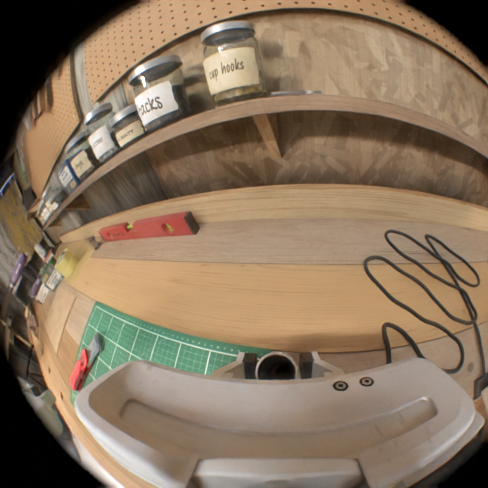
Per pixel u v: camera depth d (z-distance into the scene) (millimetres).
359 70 147
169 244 356
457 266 209
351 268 254
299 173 328
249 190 313
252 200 326
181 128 158
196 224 359
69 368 145
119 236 404
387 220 312
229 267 289
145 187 379
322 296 232
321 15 68
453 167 215
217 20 76
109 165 189
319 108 133
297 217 345
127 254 364
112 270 334
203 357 192
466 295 162
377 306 206
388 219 310
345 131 244
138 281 296
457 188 246
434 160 226
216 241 337
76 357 168
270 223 349
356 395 58
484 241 221
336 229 313
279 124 254
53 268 313
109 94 152
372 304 210
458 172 216
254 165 325
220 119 152
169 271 302
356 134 244
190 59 146
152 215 381
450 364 118
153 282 289
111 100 167
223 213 359
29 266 263
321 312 217
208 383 72
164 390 59
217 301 249
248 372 111
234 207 343
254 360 114
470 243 231
